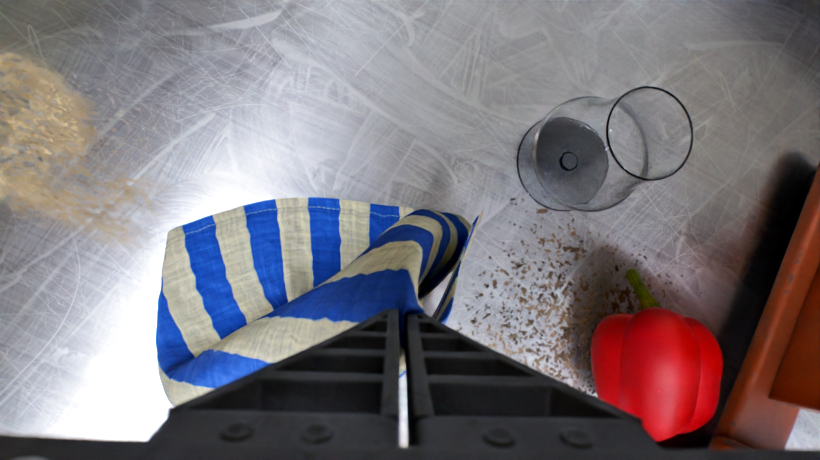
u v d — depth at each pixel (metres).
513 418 0.075
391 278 0.156
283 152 0.335
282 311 0.218
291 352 0.196
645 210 0.369
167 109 0.325
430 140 0.348
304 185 0.336
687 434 0.370
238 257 0.327
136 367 0.320
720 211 0.377
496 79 0.355
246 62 0.332
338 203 0.338
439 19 0.351
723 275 0.376
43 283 0.313
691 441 0.371
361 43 0.343
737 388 0.353
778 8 0.388
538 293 0.356
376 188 0.342
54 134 0.315
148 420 0.320
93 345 0.316
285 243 0.330
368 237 0.340
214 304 0.324
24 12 0.314
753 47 0.384
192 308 0.320
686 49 0.376
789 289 0.351
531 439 0.069
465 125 0.352
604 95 0.366
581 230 0.362
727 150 0.379
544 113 0.360
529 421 0.074
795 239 0.361
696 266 0.374
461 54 0.352
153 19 0.325
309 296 0.210
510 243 0.354
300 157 0.336
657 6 0.373
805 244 0.354
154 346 0.321
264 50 0.334
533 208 0.357
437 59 0.350
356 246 0.339
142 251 0.322
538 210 0.357
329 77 0.340
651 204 0.369
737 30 0.382
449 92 0.351
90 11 0.320
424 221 0.224
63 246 0.315
